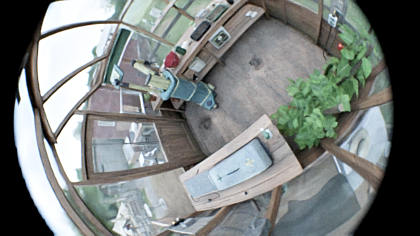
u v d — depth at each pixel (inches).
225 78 79.32
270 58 58.70
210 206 43.13
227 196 38.70
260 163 32.70
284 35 50.99
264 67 61.45
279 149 29.50
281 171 27.99
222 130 78.31
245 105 69.04
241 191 35.47
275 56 56.50
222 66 81.45
